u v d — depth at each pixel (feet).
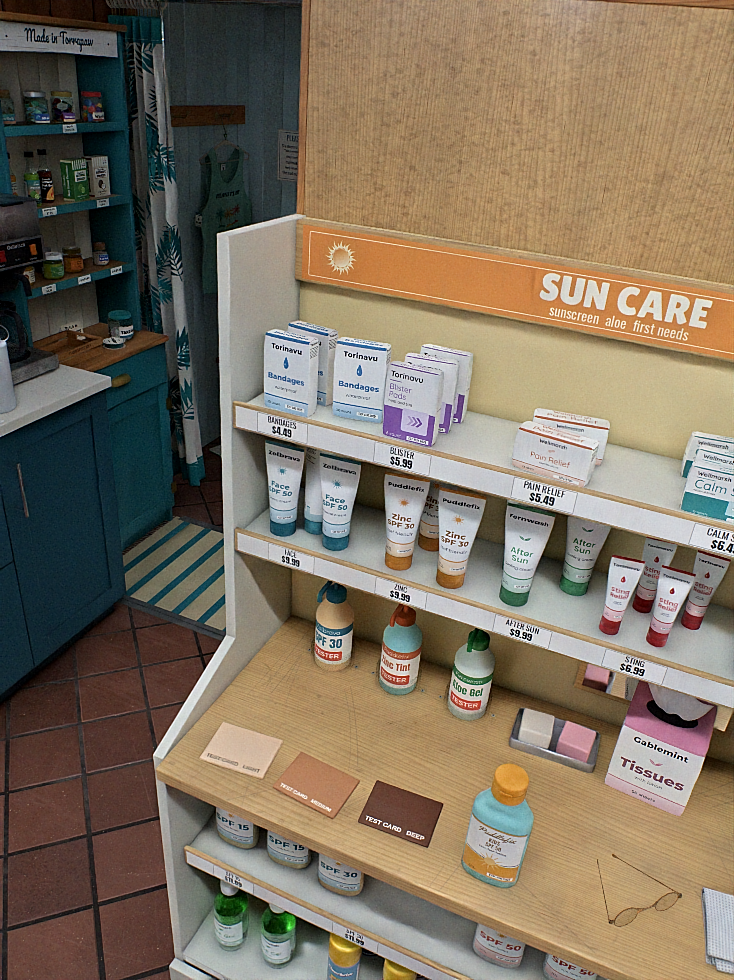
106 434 7.801
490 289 3.202
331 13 3.092
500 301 3.206
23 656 7.472
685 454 3.070
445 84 3.035
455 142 3.115
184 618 8.982
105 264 9.008
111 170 8.785
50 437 7.107
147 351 9.295
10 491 6.777
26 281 6.790
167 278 9.839
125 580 9.543
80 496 7.710
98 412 7.602
